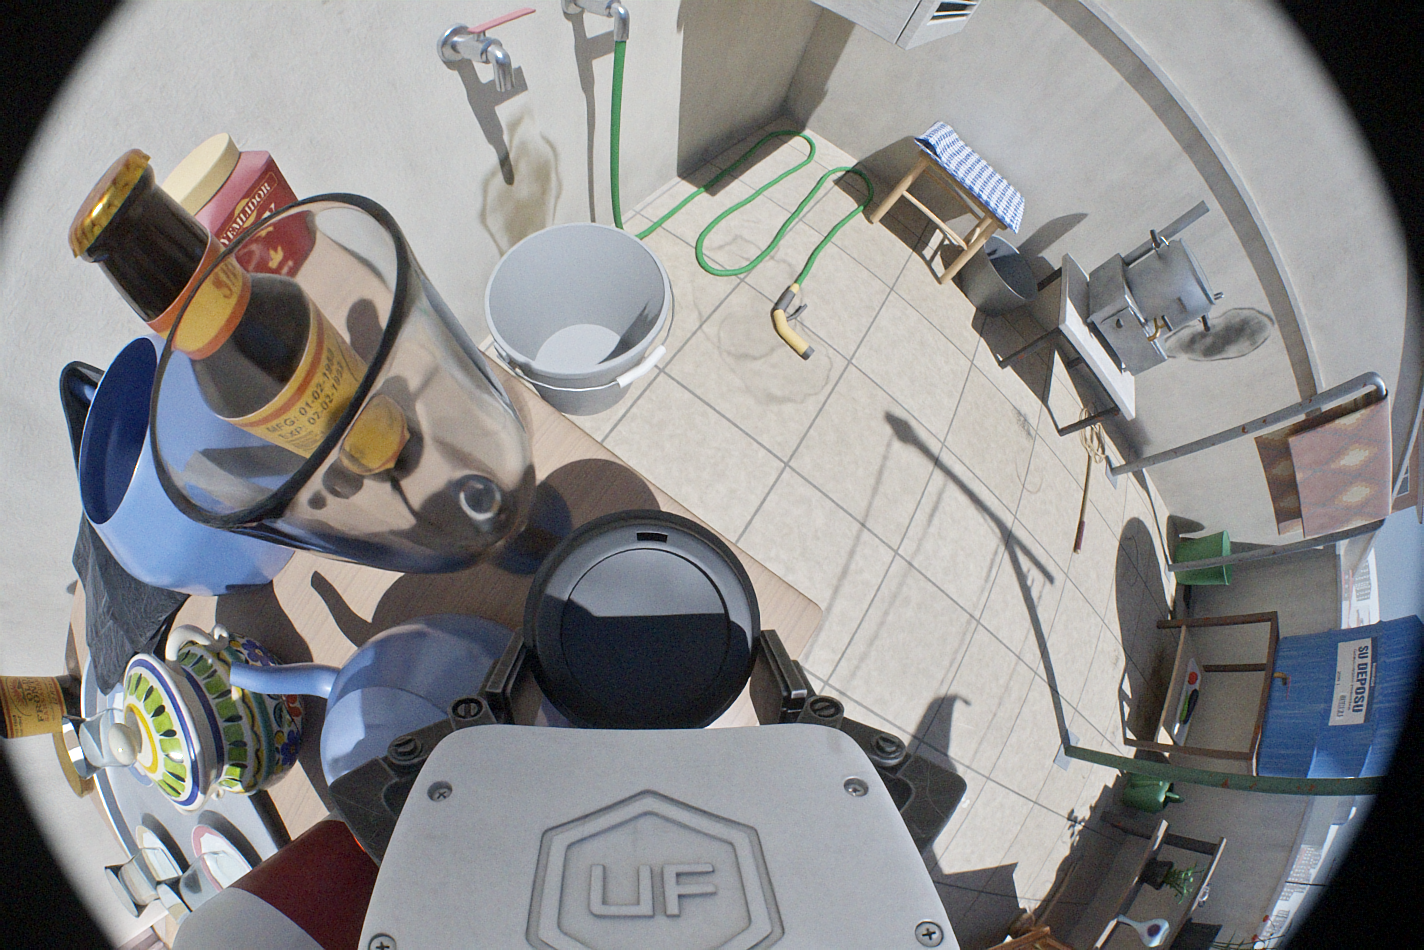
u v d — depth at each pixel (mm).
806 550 869
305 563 204
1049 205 909
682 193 1023
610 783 69
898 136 1064
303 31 133
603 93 564
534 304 735
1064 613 998
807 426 932
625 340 877
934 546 937
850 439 949
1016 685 910
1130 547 1153
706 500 849
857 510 913
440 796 60
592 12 351
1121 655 1038
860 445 951
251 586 174
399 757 81
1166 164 510
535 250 634
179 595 148
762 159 1126
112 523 73
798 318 996
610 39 462
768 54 839
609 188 824
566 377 579
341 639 200
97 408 78
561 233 632
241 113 142
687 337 921
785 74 1011
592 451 260
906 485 955
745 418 905
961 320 1139
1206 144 357
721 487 861
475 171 486
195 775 73
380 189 367
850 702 815
